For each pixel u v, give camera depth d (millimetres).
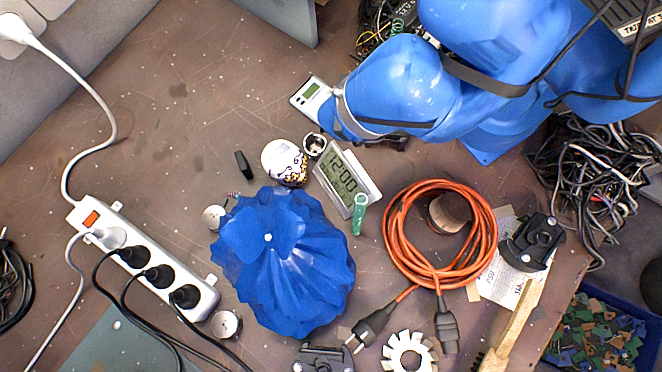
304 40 773
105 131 750
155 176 720
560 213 671
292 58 779
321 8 810
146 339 638
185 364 625
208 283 657
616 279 1475
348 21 798
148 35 808
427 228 673
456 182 693
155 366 626
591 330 1244
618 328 1244
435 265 655
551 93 652
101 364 630
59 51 714
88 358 633
